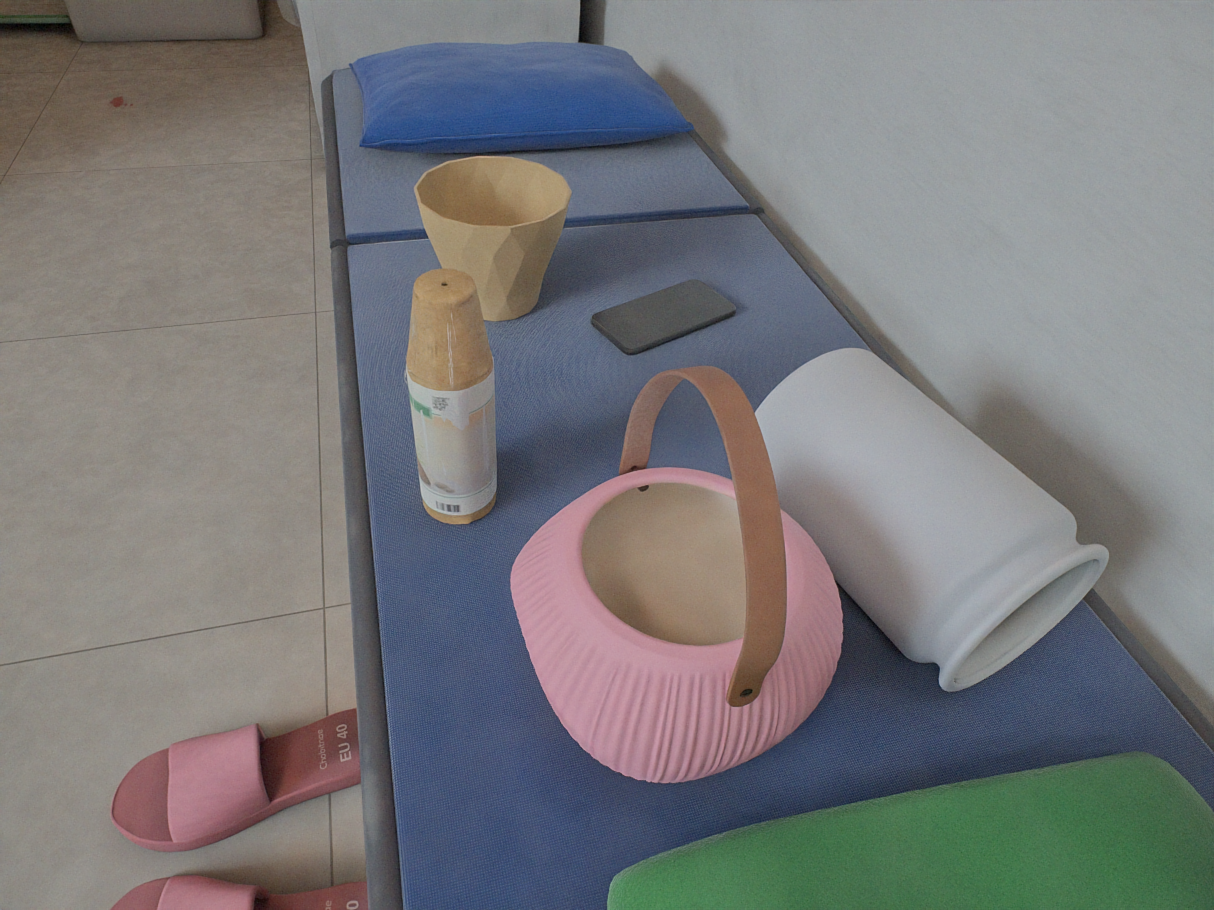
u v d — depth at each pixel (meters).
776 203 1.085
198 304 1.328
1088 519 0.654
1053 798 0.409
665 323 0.828
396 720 0.503
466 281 0.513
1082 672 0.558
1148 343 0.582
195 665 0.847
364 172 1.057
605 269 0.916
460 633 0.552
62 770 0.759
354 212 0.976
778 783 0.487
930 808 0.409
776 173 1.075
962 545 0.473
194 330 1.275
